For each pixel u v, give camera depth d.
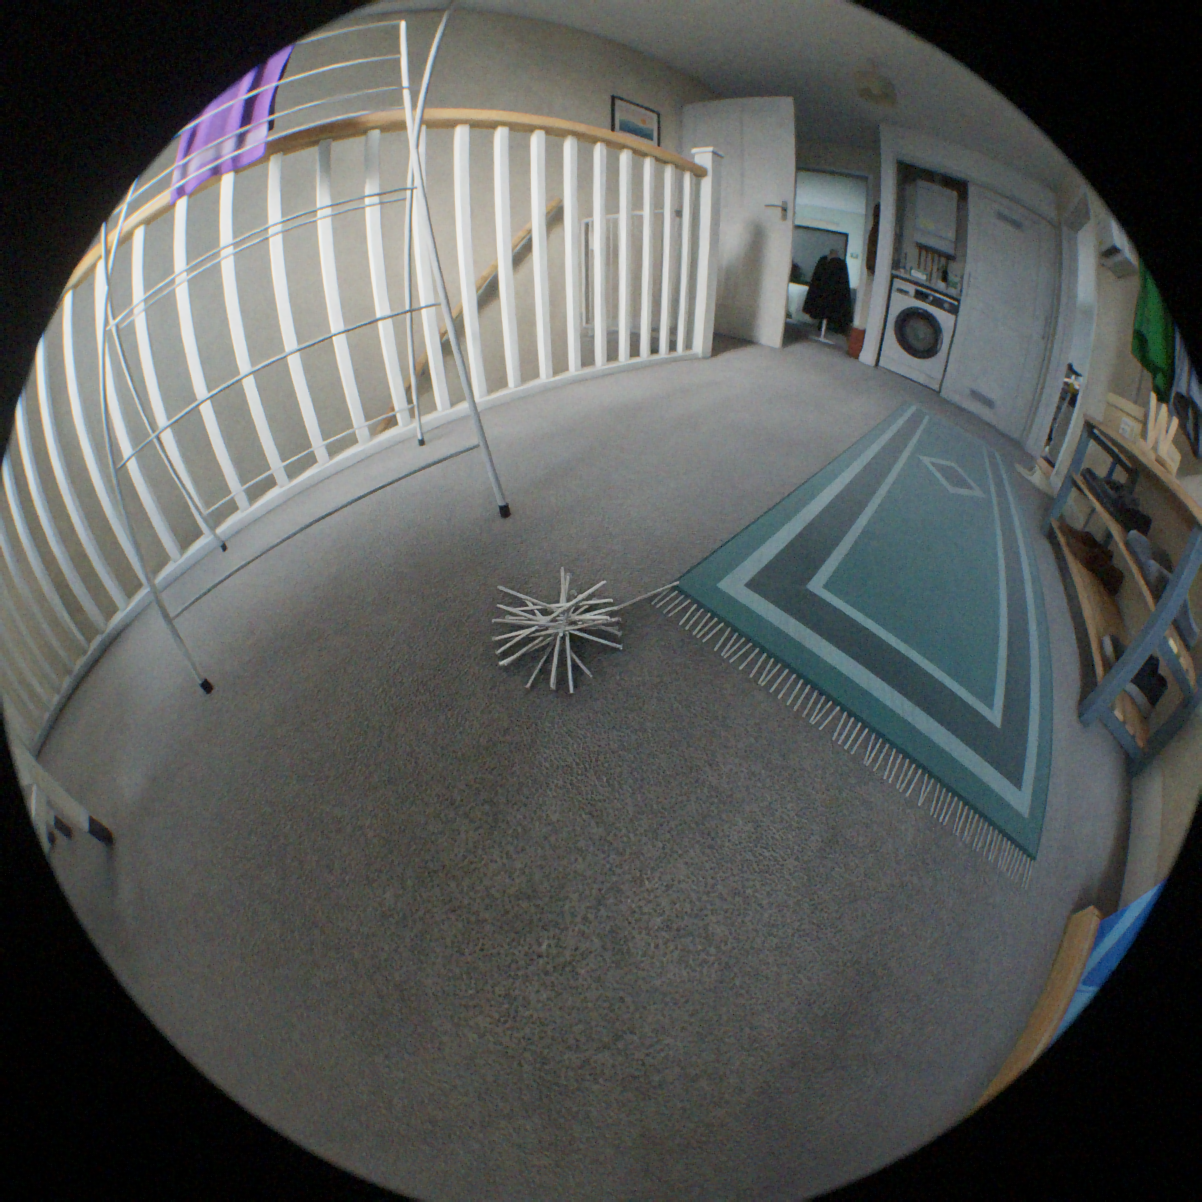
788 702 0.395
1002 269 1.043
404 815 0.304
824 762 0.343
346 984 0.166
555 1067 0.145
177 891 0.143
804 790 0.325
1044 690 0.347
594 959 0.224
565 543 0.595
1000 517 0.736
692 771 0.348
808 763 0.345
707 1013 0.183
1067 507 0.847
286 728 0.350
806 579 0.531
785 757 0.352
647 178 0.906
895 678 0.403
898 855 0.258
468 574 0.546
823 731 0.369
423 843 0.287
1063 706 0.321
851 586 0.521
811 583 0.525
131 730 0.265
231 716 0.345
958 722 0.345
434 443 0.909
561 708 0.398
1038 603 0.489
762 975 0.202
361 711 0.381
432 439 0.931
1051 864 0.165
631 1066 0.148
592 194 1.526
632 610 0.497
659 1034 0.171
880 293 2.005
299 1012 0.119
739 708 0.396
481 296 1.568
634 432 0.913
